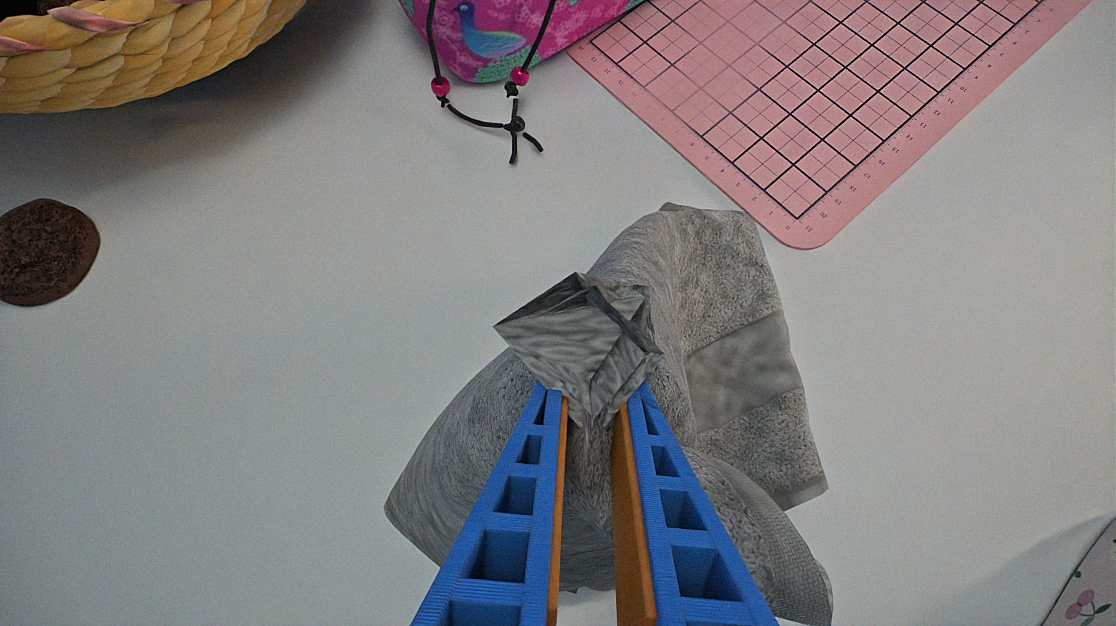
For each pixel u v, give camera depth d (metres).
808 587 0.100
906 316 0.319
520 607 0.054
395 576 0.289
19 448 0.321
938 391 0.305
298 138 0.379
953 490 0.288
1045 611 0.269
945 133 0.351
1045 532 0.280
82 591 0.294
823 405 0.305
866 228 0.337
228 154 0.378
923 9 0.383
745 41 0.382
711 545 0.064
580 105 0.376
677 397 0.125
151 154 0.381
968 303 0.319
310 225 0.357
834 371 0.311
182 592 0.292
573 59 0.386
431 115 0.379
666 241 0.255
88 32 0.268
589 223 0.347
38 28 0.259
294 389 0.323
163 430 0.320
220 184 0.370
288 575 0.292
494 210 0.354
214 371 0.329
